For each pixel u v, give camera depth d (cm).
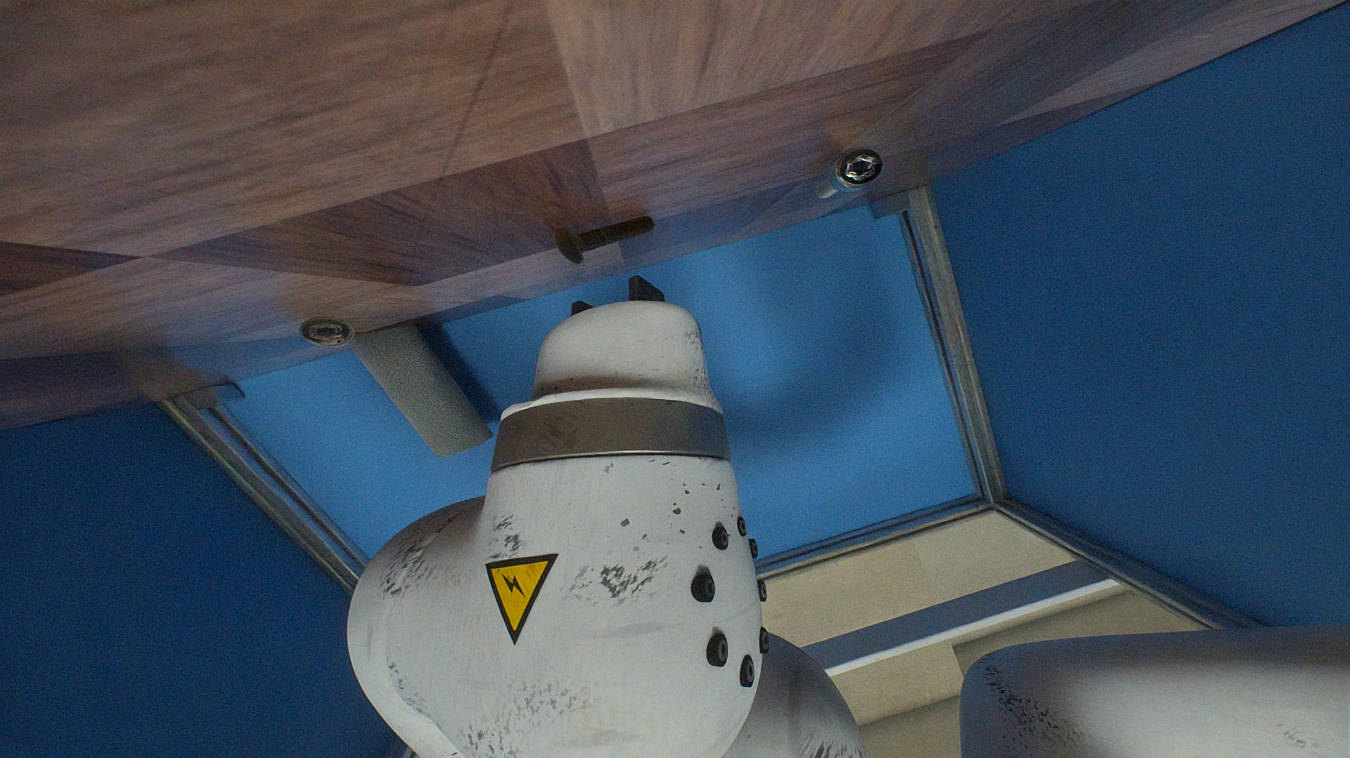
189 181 7.5
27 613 28.4
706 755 6.9
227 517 42.1
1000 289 42.0
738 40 8.0
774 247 46.5
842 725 11.0
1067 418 42.1
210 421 42.5
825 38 8.8
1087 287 34.0
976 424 53.1
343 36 5.4
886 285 49.4
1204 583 37.0
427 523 11.6
